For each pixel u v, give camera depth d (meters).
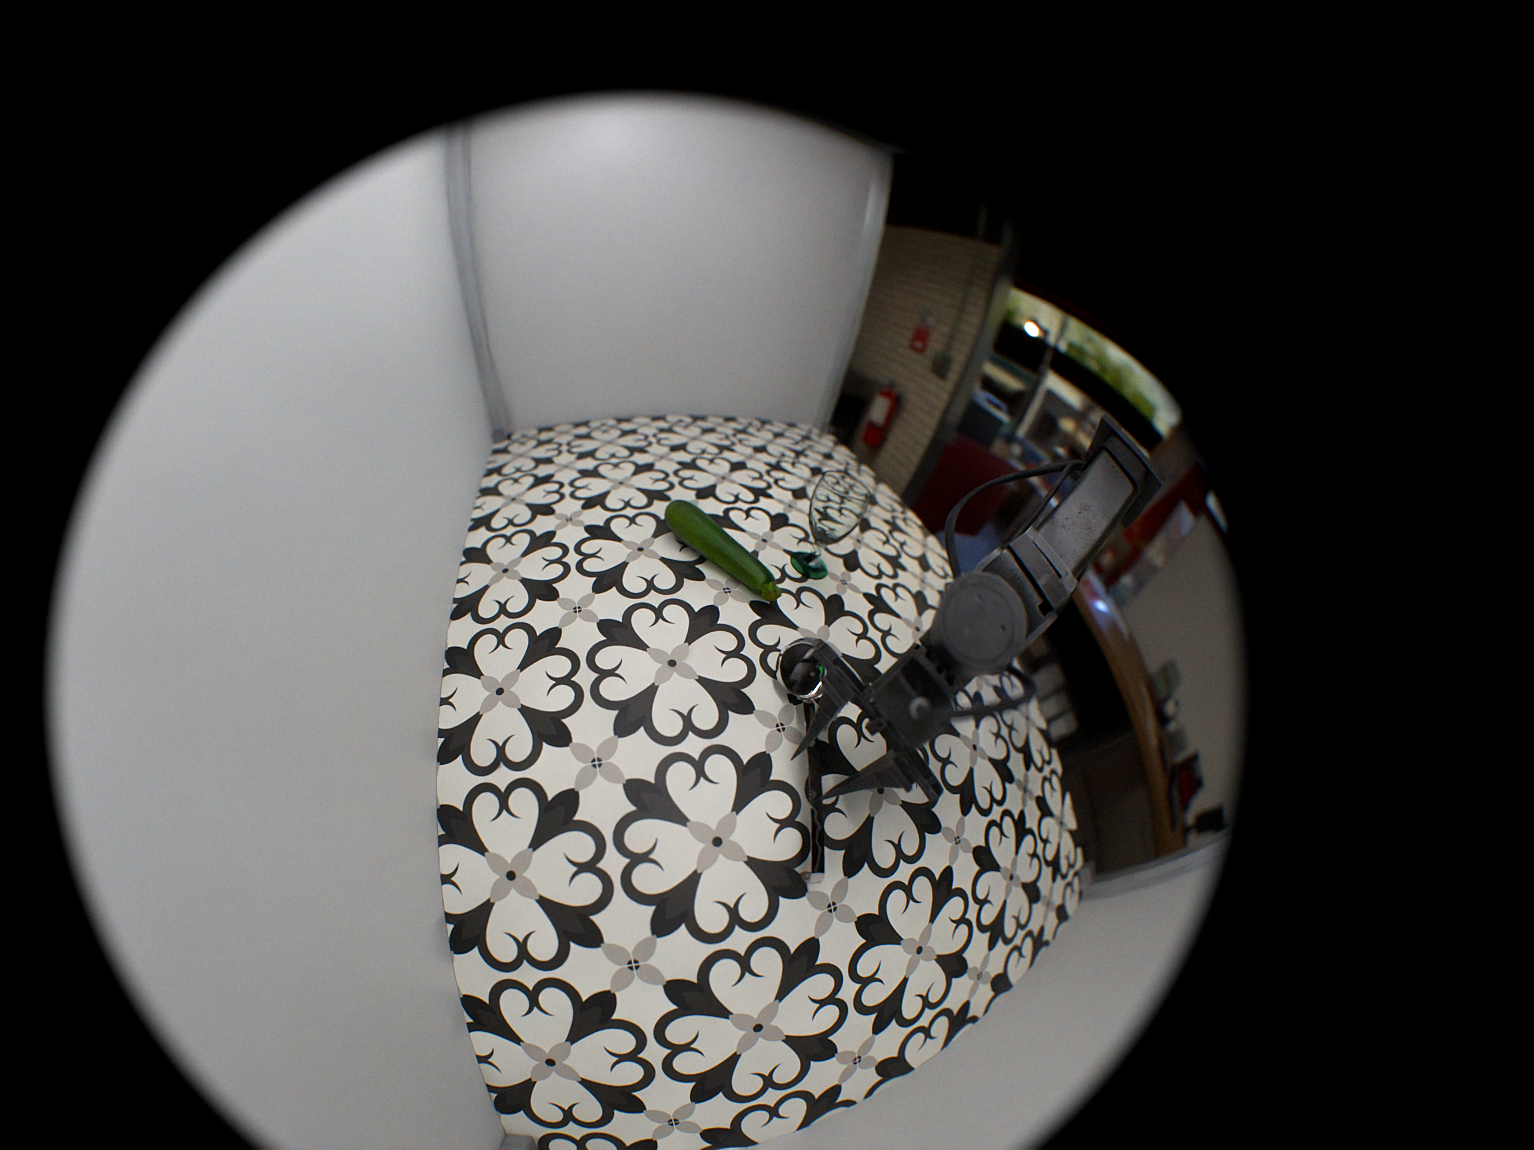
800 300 0.419
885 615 0.418
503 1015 0.209
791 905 0.262
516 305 0.390
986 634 0.144
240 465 0.076
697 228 0.272
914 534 0.526
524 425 0.655
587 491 0.523
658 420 0.685
